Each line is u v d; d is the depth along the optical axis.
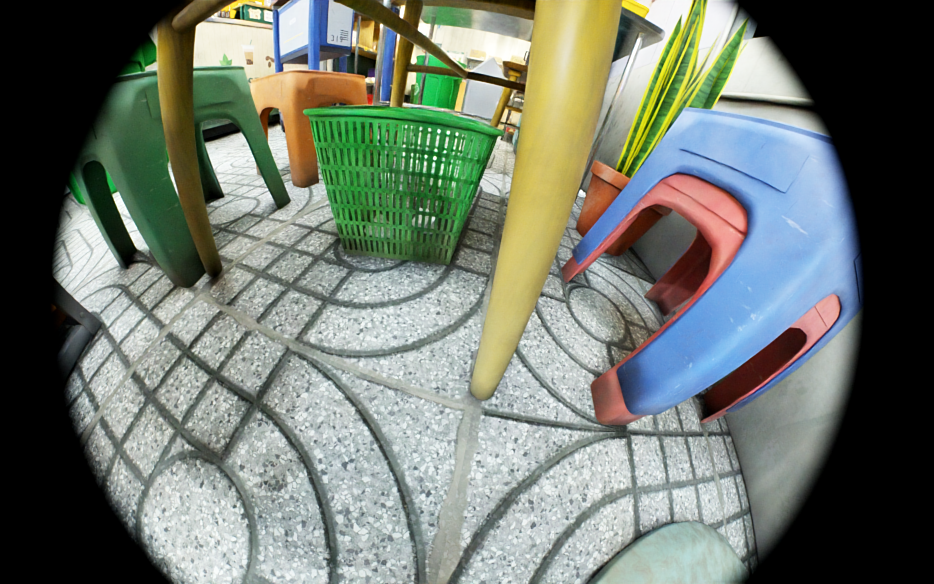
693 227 0.374
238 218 0.318
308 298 0.236
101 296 0.119
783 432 0.107
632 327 0.324
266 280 0.238
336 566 0.082
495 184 0.693
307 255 0.286
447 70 0.363
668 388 0.135
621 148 0.733
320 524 0.100
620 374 0.190
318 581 0.070
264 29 0.738
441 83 1.797
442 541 0.110
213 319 0.180
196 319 0.172
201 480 0.084
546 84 0.058
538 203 0.085
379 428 0.163
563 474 0.157
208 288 0.203
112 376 0.084
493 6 0.233
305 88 0.312
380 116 0.157
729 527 0.092
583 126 0.063
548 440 0.180
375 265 0.299
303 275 0.259
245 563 0.059
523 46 3.528
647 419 0.205
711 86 0.191
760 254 0.079
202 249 0.184
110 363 0.089
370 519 0.112
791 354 0.111
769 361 0.141
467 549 0.108
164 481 0.066
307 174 0.432
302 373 0.177
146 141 0.089
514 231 0.099
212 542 0.058
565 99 0.058
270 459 0.119
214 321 0.179
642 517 0.124
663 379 0.141
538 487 0.148
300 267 0.267
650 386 0.151
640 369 0.168
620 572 0.081
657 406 0.150
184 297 0.182
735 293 0.096
